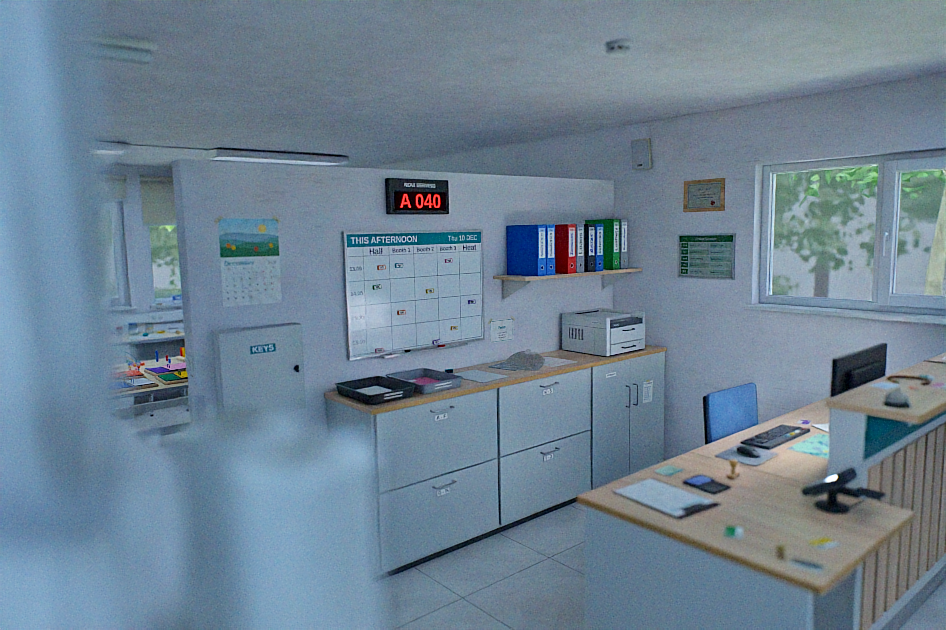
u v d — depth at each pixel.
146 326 7.098
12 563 0.443
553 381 4.073
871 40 2.787
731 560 2.099
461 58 2.937
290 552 0.552
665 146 4.680
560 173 5.441
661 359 4.773
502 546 3.780
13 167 0.418
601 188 4.959
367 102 3.874
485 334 4.348
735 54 2.967
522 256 4.287
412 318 3.953
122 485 1.147
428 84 3.438
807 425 3.419
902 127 3.576
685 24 2.513
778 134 4.078
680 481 2.700
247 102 3.801
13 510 0.435
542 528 3.998
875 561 2.656
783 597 1.981
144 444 1.373
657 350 4.722
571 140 5.320
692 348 4.670
